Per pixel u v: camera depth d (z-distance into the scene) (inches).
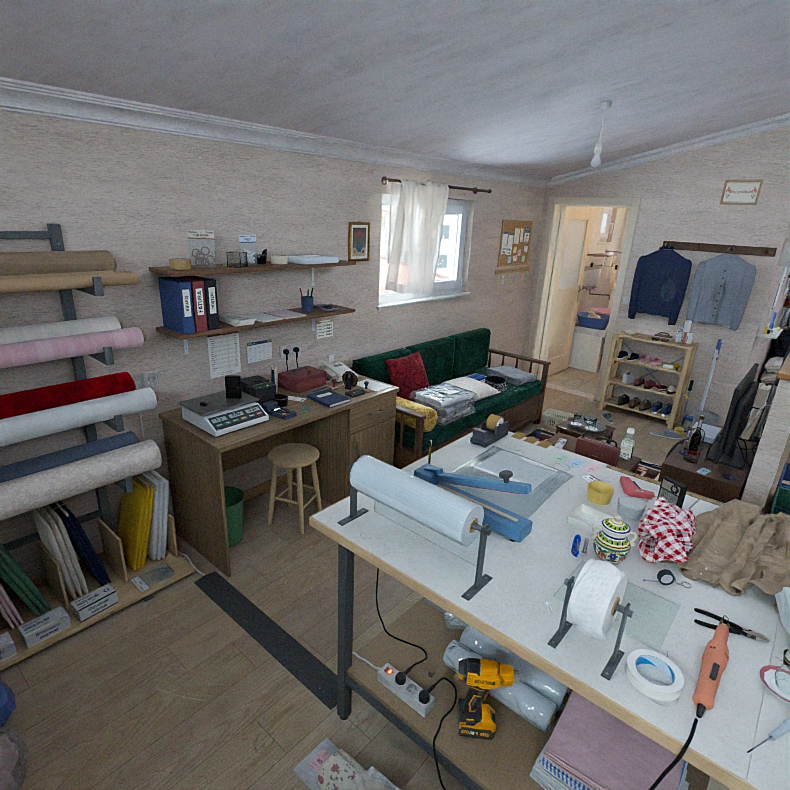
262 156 110.76
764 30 92.09
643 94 118.20
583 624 42.57
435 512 52.11
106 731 73.12
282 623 93.48
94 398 89.57
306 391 123.81
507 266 203.52
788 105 144.89
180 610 95.34
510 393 167.64
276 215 117.22
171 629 91.02
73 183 85.87
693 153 174.77
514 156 160.81
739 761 37.24
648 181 185.60
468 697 63.07
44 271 79.46
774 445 97.96
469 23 75.46
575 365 262.04
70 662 83.66
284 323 126.96
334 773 64.77
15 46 65.66
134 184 93.00
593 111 125.84
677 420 195.86
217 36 69.75
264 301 120.81
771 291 177.40
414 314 165.88
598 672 44.02
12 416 80.89
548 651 45.92
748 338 176.84
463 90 100.94
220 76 81.33
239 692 79.90
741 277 171.32
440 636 79.23
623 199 191.85
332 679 82.57
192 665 84.16
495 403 158.98
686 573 56.94
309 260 115.98
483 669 61.01
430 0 68.10
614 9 77.18
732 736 39.04
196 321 99.18
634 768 55.18
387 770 69.77
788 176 160.04
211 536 104.88
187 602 97.32
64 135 83.22
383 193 146.33
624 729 59.37
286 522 123.34
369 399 121.88
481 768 60.61
